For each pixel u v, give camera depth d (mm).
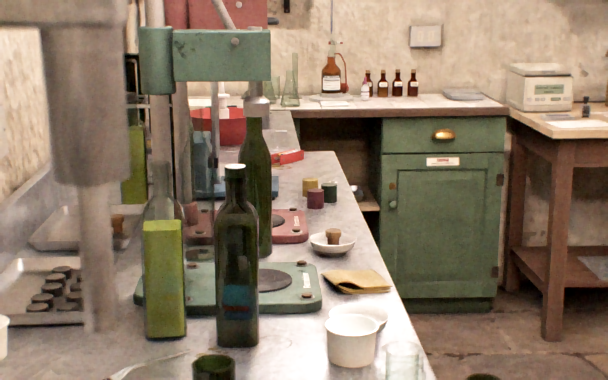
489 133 3483
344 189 2121
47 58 278
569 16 3793
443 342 3442
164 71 1314
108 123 283
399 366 1161
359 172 3906
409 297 3641
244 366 1162
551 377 3157
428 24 3771
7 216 1575
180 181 1736
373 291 1429
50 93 281
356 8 3740
